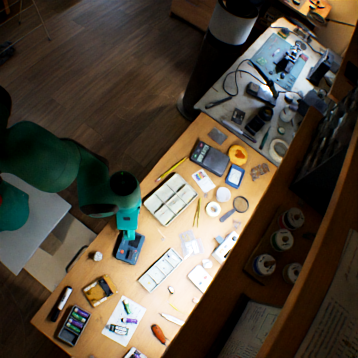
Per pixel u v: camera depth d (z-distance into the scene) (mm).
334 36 2223
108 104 2069
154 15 2552
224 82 1387
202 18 2382
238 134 1289
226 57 1572
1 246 934
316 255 286
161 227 1044
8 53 2018
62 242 1648
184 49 2441
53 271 1576
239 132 1277
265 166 1221
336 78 977
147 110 2117
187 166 1154
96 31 2328
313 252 295
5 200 804
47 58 2119
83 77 2115
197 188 1129
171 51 2399
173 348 545
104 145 1945
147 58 2312
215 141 1225
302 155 791
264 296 623
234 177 1177
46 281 1546
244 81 1425
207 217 1094
